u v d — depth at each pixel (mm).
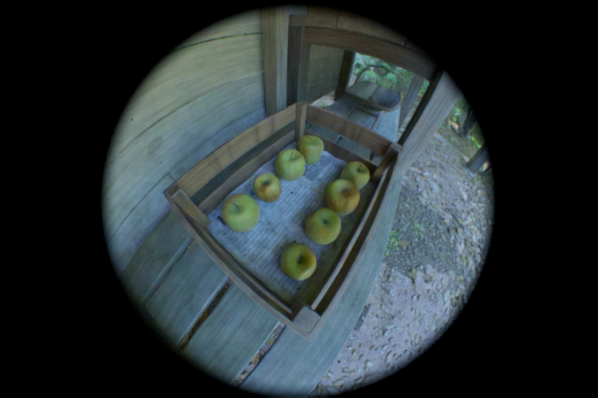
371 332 362
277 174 377
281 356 195
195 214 260
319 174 408
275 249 296
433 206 620
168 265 264
